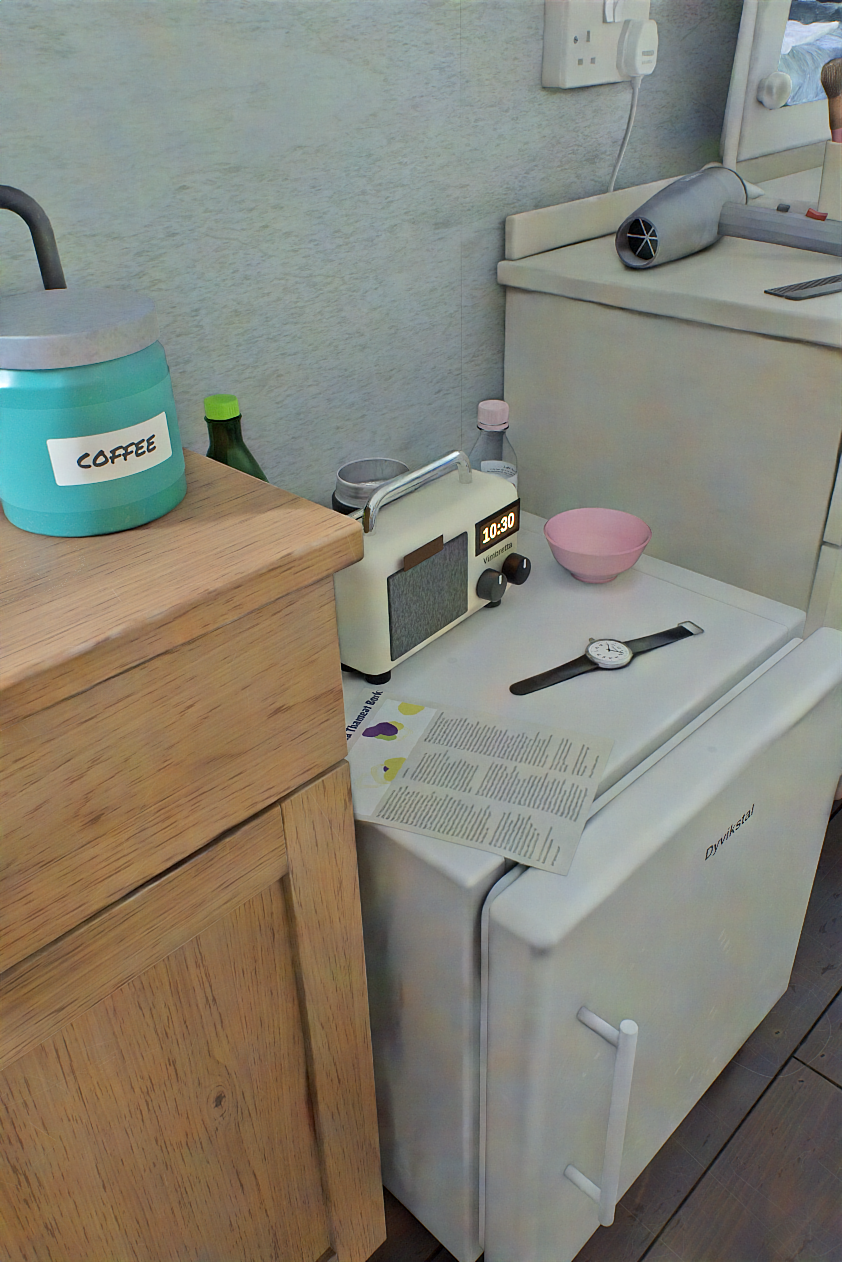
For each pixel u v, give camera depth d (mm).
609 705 813
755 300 936
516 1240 807
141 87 787
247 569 450
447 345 1135
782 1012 1165
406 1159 901
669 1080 919
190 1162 611
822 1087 1086
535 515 1118
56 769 426
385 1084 869
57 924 457
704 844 759
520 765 750
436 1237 923
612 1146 726
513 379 1171
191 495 520
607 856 675
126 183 805
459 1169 831
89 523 476
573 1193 831
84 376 444
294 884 573
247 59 842
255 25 836
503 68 1048
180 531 485
